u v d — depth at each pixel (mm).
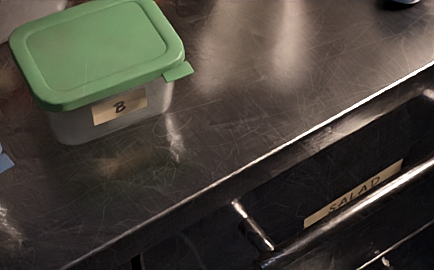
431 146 987
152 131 764
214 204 747
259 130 767
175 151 750
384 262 1162
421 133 944
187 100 788
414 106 887
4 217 704
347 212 829
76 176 732
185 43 834
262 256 799
